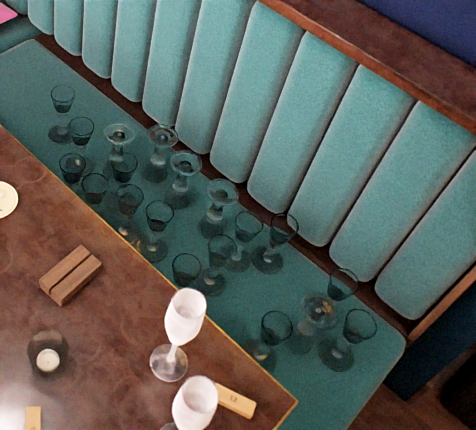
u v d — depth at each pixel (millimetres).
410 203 1312
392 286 1467
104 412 1044
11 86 1921
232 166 1680
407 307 1465
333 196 1462
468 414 1802
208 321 1167
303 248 1660
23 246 1236
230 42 1469
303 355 1439
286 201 1615
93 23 1822
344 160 1384
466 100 1140
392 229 1384
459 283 1325
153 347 1124
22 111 1858
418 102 1218
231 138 1626
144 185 1718
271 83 1437
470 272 1291
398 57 1204
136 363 1103
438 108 1148
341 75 1289
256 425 1052
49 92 1919
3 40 2059
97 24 1810
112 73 1887
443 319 1597
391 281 1464
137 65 1776
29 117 1844
